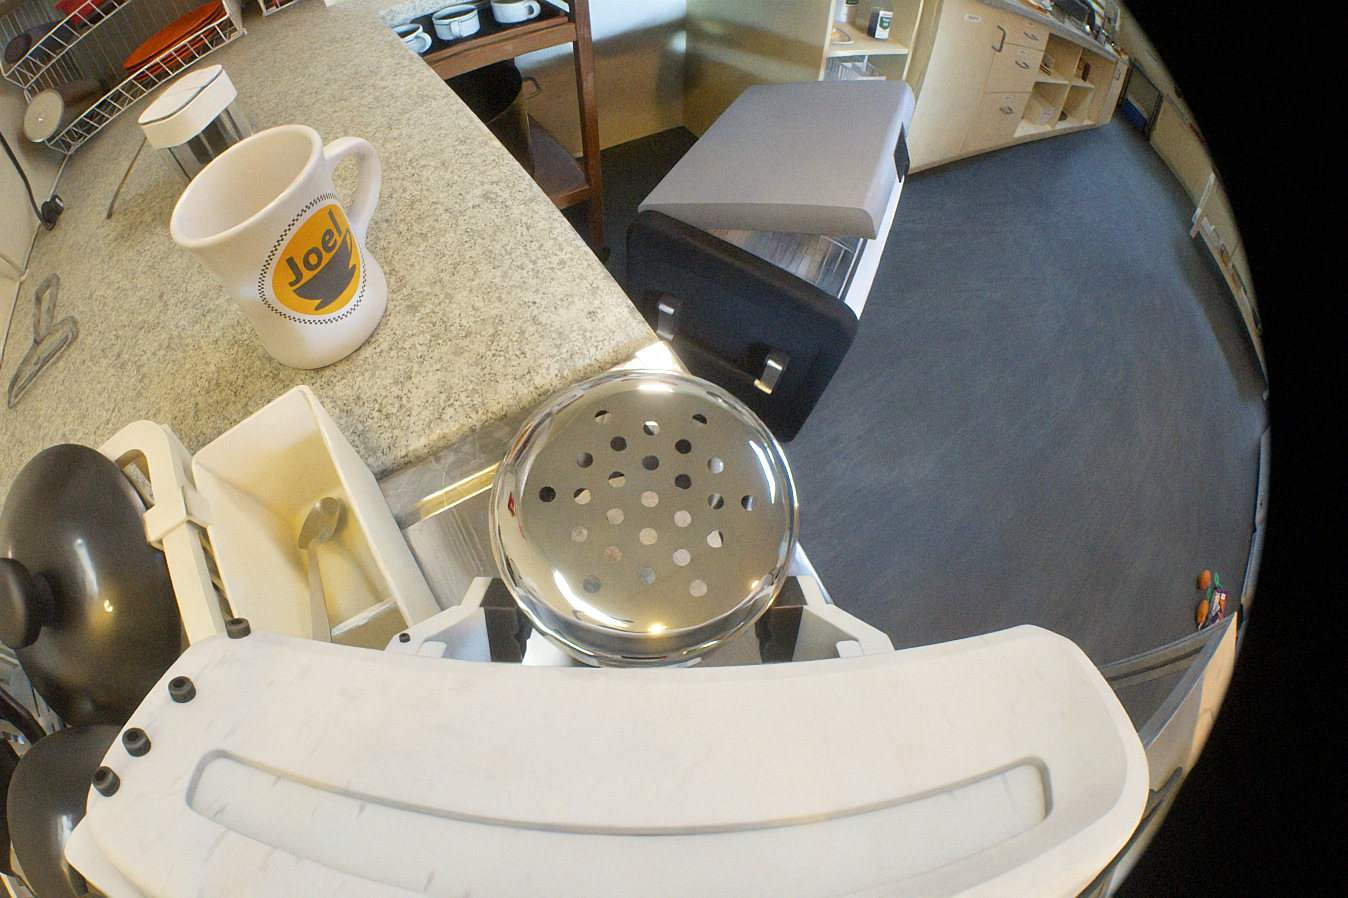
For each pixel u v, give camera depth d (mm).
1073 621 885
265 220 215
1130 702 696
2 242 429
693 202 847
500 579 150
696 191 866
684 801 67
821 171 732
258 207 280
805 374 954
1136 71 1512
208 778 71
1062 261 1347
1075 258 1349
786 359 942
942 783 55
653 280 1022
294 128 241
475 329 318
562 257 334
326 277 271
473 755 80
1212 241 1075
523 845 64
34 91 483
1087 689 53
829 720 76
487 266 337
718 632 117
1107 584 888
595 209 1259
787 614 124
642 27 1309
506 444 287
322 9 633
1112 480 1002
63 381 362
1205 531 773
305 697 92
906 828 52
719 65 1334
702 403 137
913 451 1158
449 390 304
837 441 1195
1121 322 1207
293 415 226
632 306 316
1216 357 1010
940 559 1043
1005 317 1276
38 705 232
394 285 340
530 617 126
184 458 225
